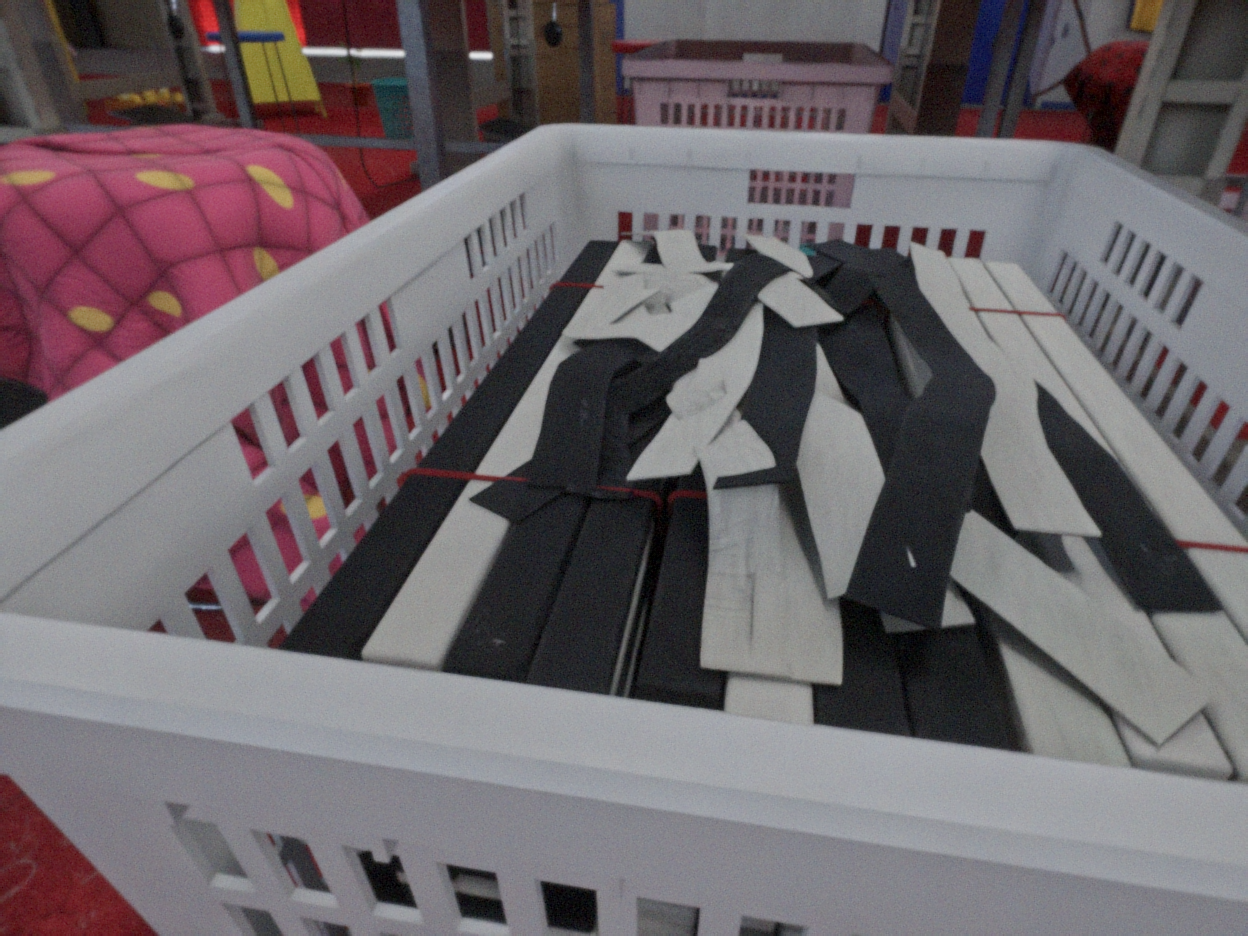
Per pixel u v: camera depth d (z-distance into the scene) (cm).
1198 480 48.2
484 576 35.2
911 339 56.0
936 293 65.7
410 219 49.7
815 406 39.5
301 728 15.6
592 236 87.0
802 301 48.5
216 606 89.4
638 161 82.4
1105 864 13.5
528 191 72.5
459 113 278.8
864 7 471.3
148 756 16.5
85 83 319.9
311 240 75.8
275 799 16.6
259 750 15.7
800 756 15.0
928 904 14.7
